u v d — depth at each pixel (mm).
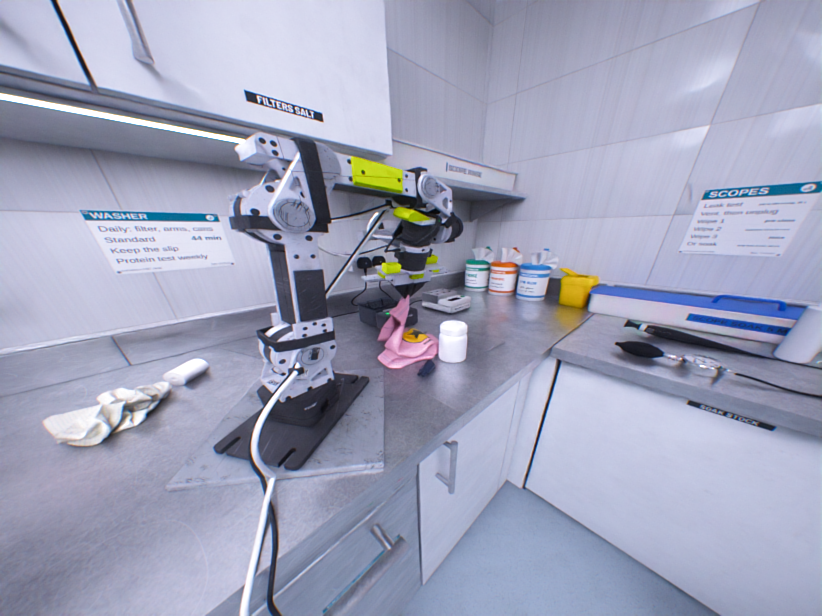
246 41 336
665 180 817
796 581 512
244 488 301
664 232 859
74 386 507
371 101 467
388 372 544
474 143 1120
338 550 367
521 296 1085
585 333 735
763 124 665
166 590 215
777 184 680
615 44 792
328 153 286
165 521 267
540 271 1009
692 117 739
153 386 468
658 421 583
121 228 516
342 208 813
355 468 318
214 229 615
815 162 634
